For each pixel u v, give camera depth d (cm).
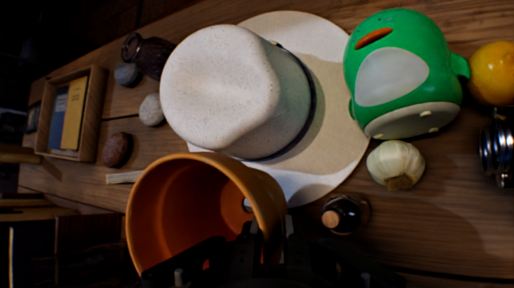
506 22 25.8
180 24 55.8
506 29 25.8
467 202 26.5
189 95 34.8
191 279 14.7
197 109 33.0
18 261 42.9
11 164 238.1
